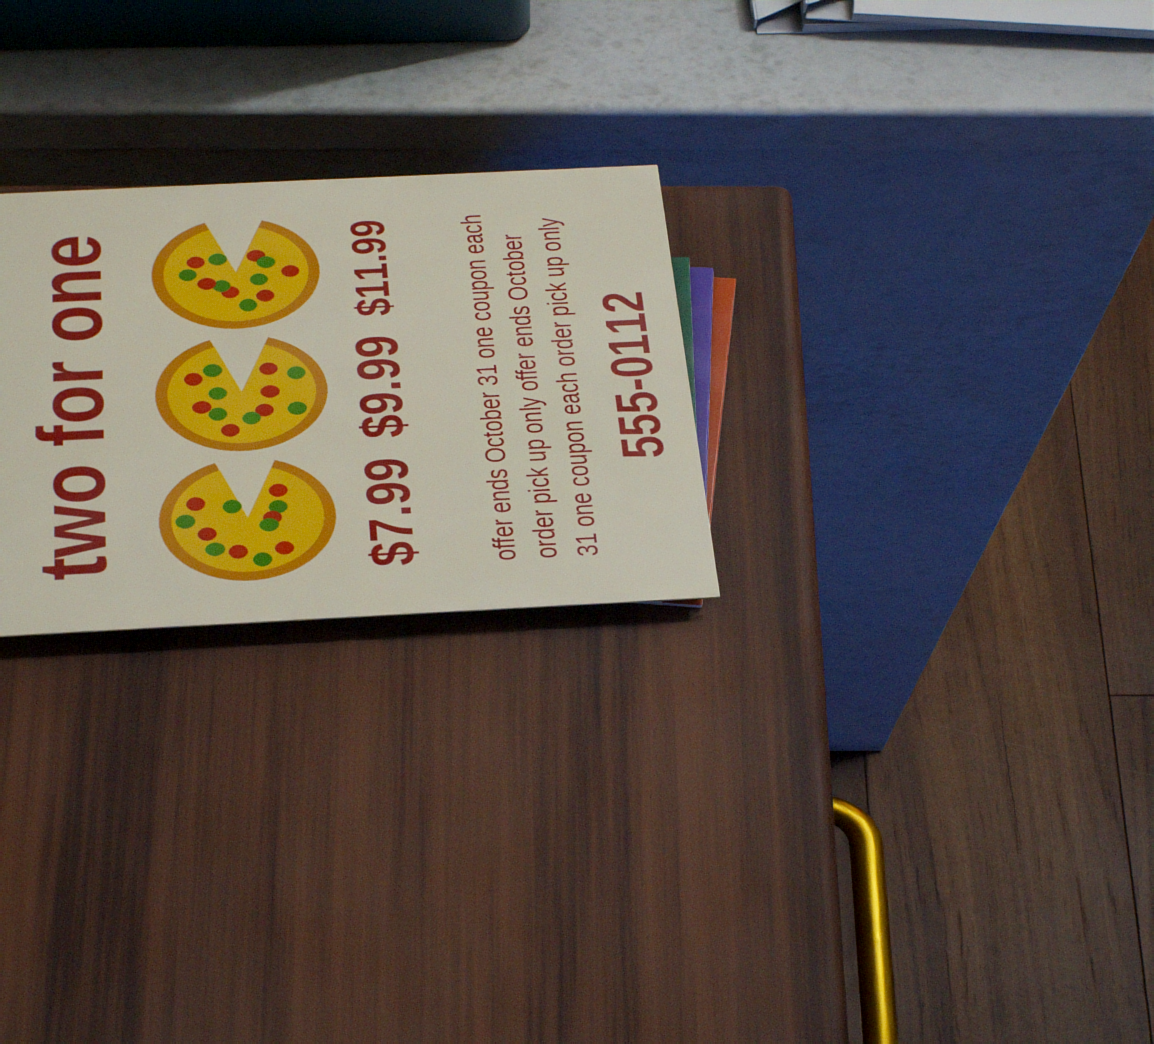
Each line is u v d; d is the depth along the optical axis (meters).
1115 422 1.508
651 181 0.627
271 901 0.546
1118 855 1.377
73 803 0.556
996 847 1.378
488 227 0.619
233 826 0.554
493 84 0.712
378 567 0.574
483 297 0.609
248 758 0.562
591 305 0.609
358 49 0.717
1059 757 1.404
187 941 0.541
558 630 0.579
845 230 0.799
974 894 1.365
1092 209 0.788
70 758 0.561
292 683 0.571
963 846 1.378
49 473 0.584
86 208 0.619
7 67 0.710
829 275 0.830
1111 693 1.423
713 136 0.723
